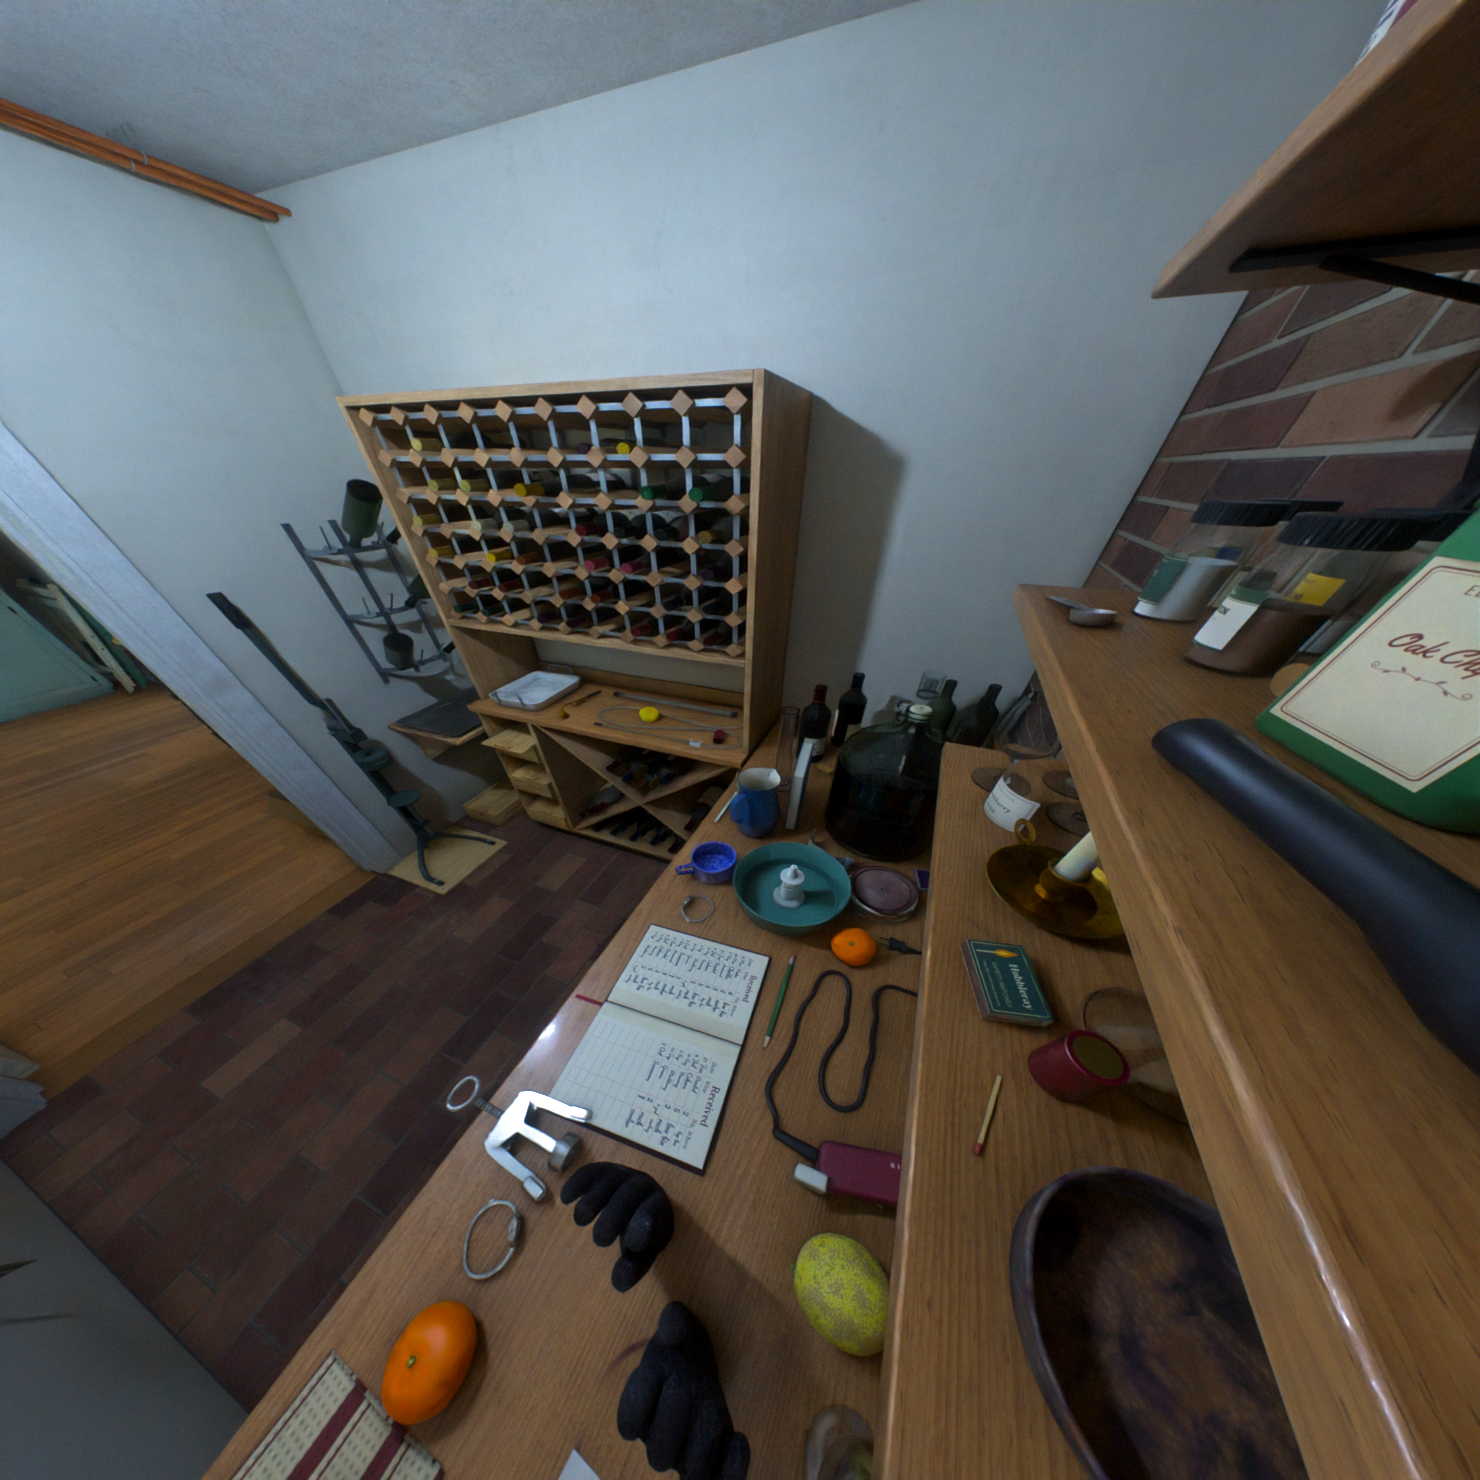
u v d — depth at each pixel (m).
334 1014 1.393
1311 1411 0.064
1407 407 0.360
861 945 0.741
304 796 1.530
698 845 0.919
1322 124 0.171
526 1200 0.509
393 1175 1.076
